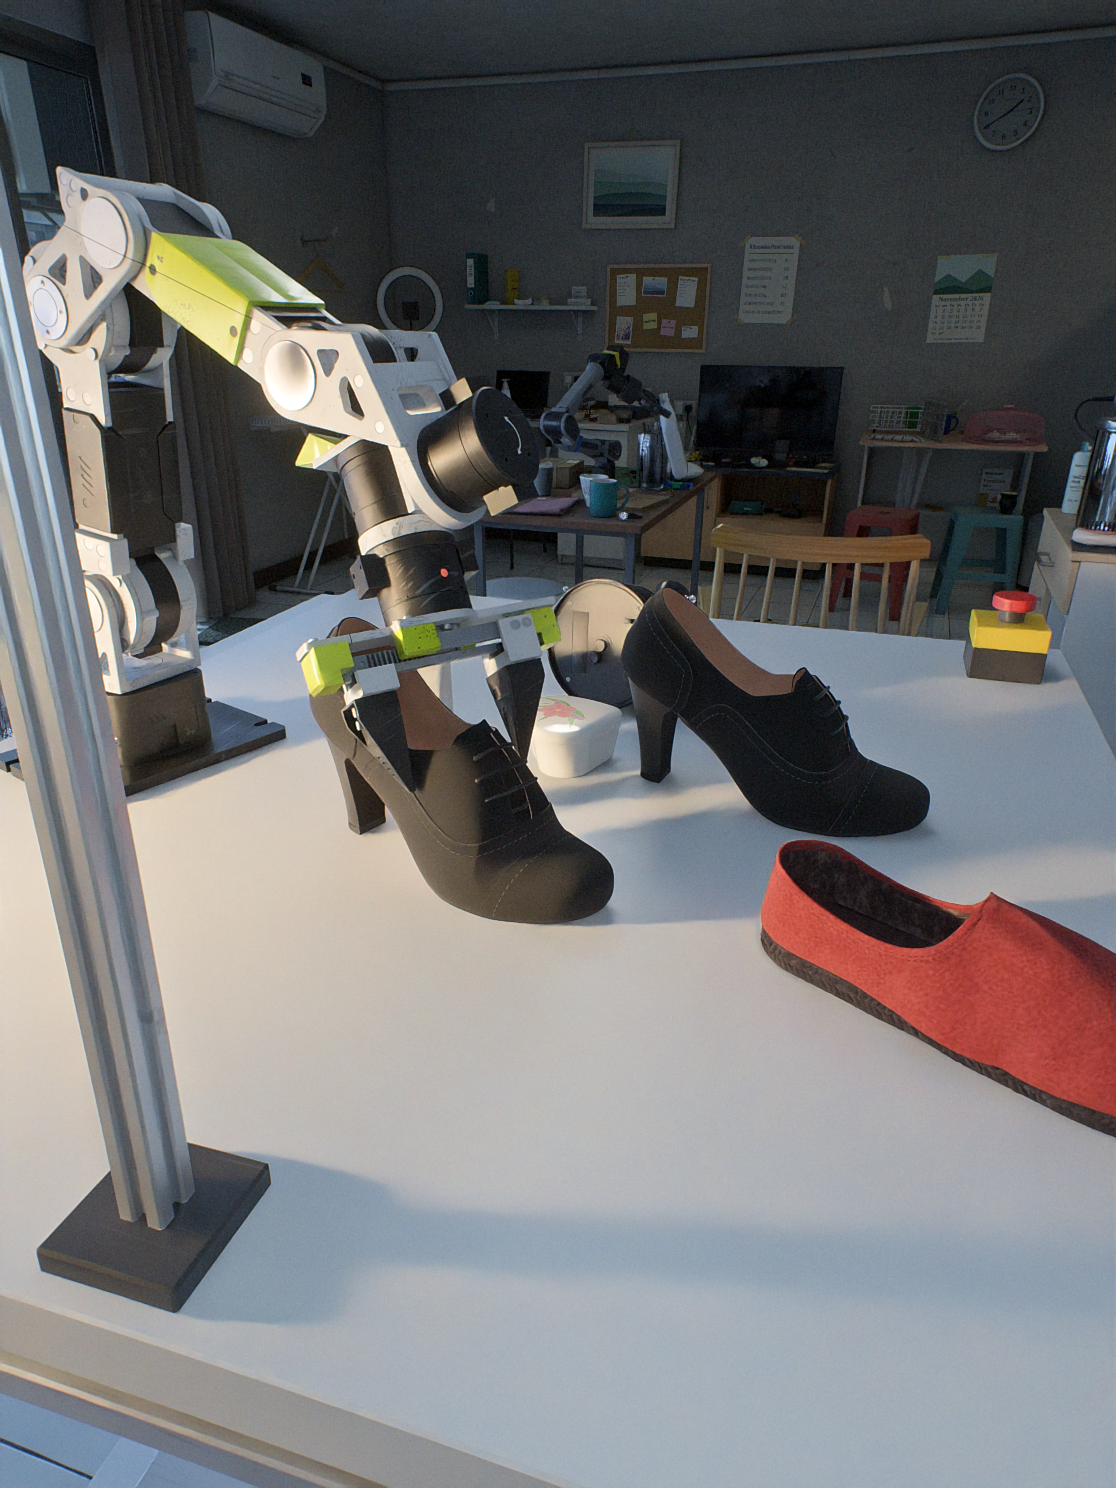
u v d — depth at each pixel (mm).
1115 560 2219
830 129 4738
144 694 744
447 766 577
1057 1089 438
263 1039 486
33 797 305
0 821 691
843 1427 322
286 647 1061
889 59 4571
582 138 5098
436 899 603
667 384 5406
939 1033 468
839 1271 372
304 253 4873
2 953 550
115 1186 370
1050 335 4757
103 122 3784
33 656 283
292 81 4313
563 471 3177
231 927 574
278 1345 344
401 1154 420
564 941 564
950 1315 358
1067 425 4871
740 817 708
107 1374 362
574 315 5432
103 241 586
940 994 472
